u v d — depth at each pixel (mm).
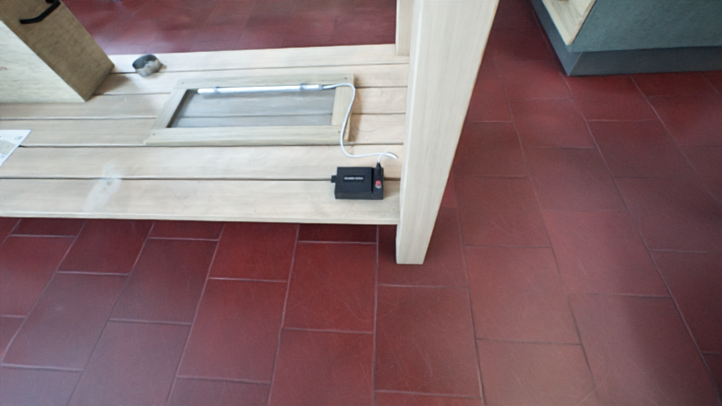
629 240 701
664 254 679
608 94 957
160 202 615
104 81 860
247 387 600
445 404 561
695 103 909
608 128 884
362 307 667
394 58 814
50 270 773
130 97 812
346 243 752
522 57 1089
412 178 430
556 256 694
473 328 627
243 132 686
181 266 751
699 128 858
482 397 563
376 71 790
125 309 703
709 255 671
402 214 518
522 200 779
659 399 544
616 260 679
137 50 1314
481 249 717
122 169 672
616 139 860
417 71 288
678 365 568
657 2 805
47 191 654
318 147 663
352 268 717
